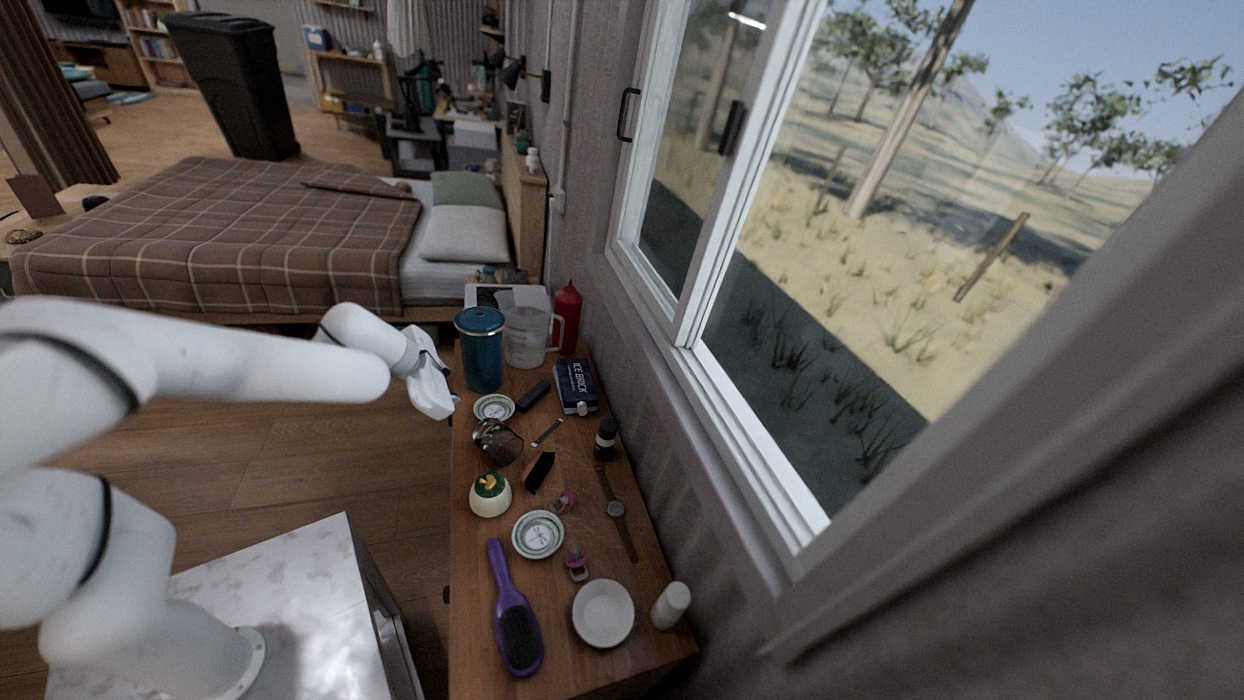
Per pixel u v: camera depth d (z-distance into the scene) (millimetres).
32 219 1635
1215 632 172
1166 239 196
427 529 1440
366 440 1669
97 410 282
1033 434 230
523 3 2354
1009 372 268
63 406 263
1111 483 209
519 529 726
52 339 258
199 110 4715
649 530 795
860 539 350
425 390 650
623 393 984
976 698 278
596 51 1038
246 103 3436
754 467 575
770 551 517
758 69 497
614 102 898
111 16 4509
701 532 638
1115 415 196
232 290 1555
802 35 474
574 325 1119
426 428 1785
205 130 4191
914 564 304
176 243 1514
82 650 354
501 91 4391
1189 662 177
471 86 5256
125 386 291
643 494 894
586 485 845
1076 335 209
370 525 1405
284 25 7136
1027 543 245
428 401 653
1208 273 163
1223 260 159
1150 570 189
